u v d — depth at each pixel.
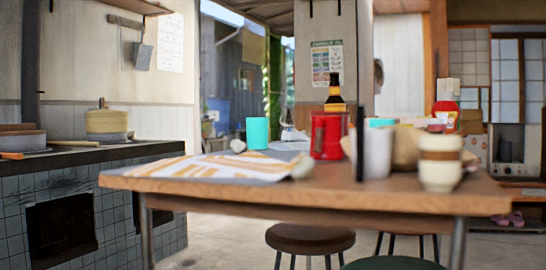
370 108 4.819
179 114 3.659
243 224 3.065
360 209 0.654
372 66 4.983
